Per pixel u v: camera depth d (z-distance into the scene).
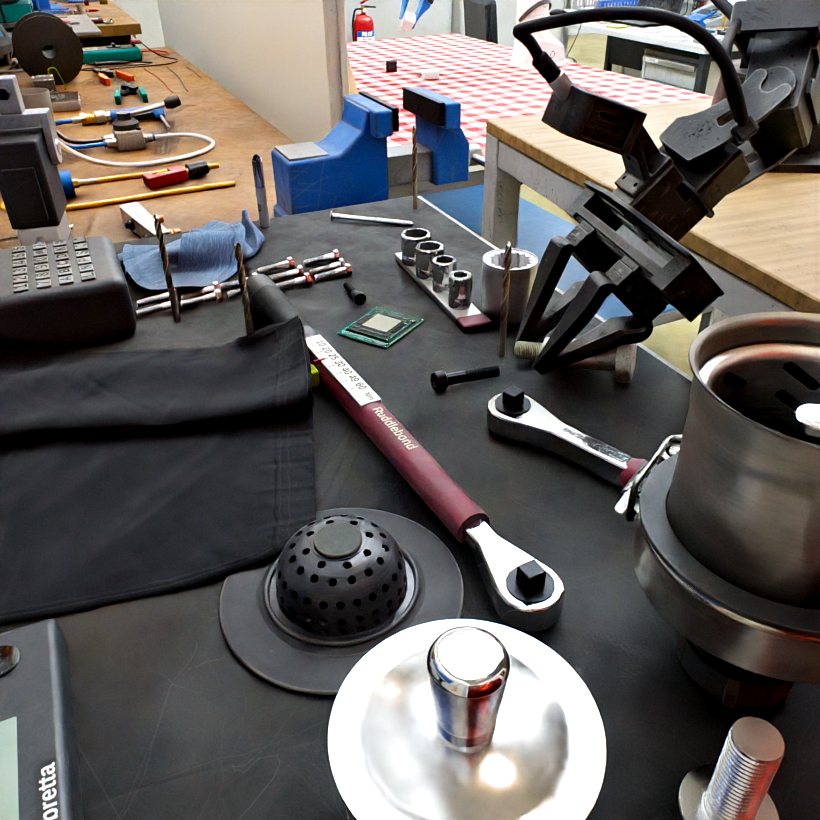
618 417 0.472
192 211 1.109
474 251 0.704
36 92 1.448
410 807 0.210
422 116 1.067
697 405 0.247
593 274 0.466
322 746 0.289
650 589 0.278
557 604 0.326
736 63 0.827
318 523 0.348
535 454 0.442
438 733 0.224
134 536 0.379
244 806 0.270
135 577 0.359
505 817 0.207
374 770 0.219
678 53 3.632
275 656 0.320
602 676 0.314
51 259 0.575
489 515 0.398
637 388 0.501
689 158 0.457
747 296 0.586
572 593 0.352
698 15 3.684
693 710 0.300
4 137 0.782
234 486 0.411
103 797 0.273
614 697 0.305
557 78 0.417
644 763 0.282
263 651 0.322
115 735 0.294
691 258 0.418
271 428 0.457
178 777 0.279
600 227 0.503
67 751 0.268
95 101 1.767
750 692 0.295
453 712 0.210
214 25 2.191
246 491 0.408
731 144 0.458
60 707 0.281
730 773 0.233
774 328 0.277
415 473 0.397
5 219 1.090
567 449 0.427
